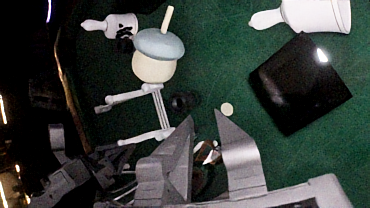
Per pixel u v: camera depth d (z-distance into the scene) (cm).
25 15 257.2
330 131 21.4
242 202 8.3
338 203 6.4
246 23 26.4
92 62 59.5
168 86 38.8
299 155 24.6
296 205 7.7
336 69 19.8
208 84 32.7
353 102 19.1
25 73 263.3
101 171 27.8
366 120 18.4
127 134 52.4
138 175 11.4
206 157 20.7
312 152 23.3
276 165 27.1
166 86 39.2
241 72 28.5
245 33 26.9
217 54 30.6
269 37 24.7
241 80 28.8
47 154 198.9
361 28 17.2
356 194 19.9
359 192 19.7
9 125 201.8
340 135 20.6
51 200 25.3
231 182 9.3
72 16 57.9
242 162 9.7
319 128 22.3
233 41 28.4
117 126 55.3
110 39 50.1
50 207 24.9
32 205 23.6
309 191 7.3
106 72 54.2
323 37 20.1
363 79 18.0
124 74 48.1
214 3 29.0
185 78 35.7
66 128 279.6
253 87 27.7
